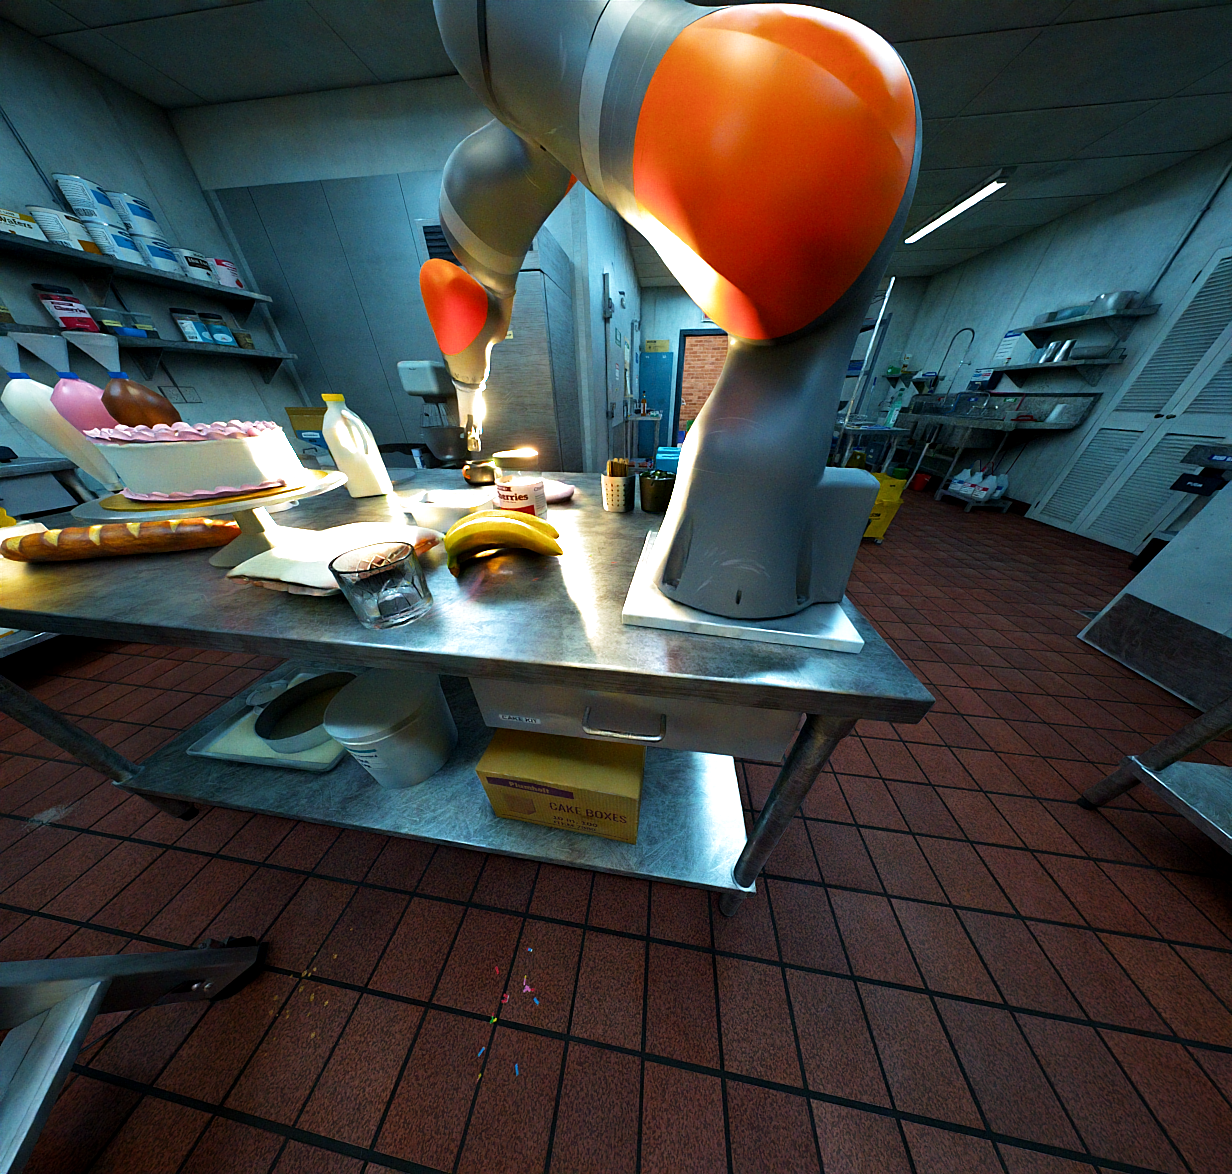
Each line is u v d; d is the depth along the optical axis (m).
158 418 0.624
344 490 0.939
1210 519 1.303
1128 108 2.024
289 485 0.515
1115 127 2.168
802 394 0.314
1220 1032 0.649
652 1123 0.569
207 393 2.295
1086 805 0.993
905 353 5.307
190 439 0.420
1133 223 2.728
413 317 2.431
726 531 0.348
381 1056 0.627
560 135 0.333
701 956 0.738
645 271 4.690
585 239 2.083
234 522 0.597
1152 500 2.513
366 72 1.795
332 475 0.597
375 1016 0.667
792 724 0.386
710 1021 0.661
